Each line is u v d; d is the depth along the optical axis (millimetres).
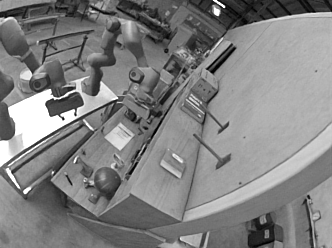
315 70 238
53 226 1006
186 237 986
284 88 344
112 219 607
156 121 1466
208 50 4517
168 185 448
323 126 172
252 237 2095
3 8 1088
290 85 322
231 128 513
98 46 3438
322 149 156
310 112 218
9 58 1614
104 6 5357
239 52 1070
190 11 6831
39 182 1089
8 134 598
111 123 1155
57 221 1066
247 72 680
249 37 1060
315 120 197
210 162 496
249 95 530
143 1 6913
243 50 994
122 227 617
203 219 348
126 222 557
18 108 757
